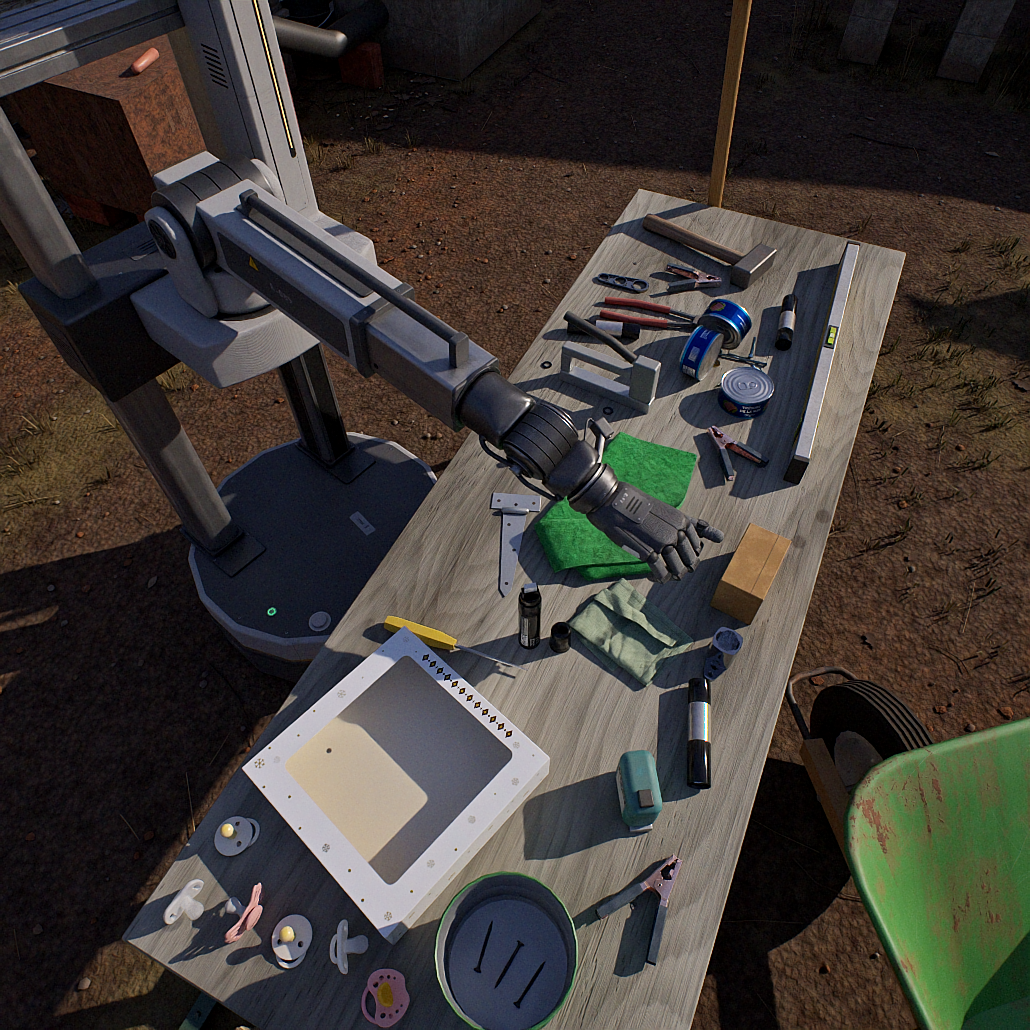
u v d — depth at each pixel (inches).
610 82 142.48
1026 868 41.45
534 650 38.96
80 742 66.87
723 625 39.70
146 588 76.43
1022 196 117.72
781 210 116.04
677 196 118.69
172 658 71.71
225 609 63.56
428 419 90.35
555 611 40.32
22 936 57.77
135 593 76.09
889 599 74.74
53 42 37.00
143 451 56.75
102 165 103.94
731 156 125.87
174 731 67.39
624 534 32.87
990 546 78.36
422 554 42.62
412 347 34.34
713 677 37.69
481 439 33.95
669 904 31.81
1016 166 123.05
